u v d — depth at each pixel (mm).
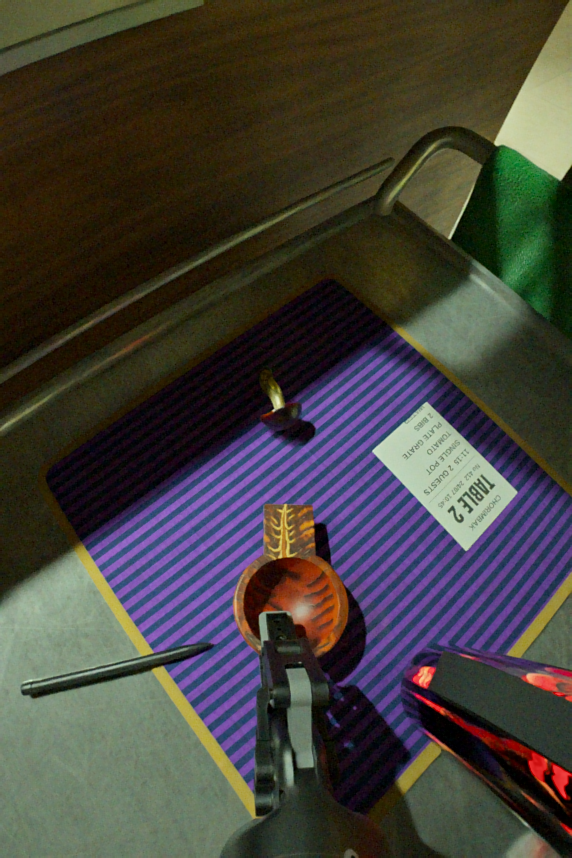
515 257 438
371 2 427
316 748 162
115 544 328
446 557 312
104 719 274
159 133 412
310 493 341
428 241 464
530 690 125
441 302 426
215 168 493
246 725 268
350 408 373
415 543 319
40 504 347
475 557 311
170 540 328
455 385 379
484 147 398
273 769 173
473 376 386
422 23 492
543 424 361
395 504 333
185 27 341
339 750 258
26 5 262
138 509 340
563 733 111
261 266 445
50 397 389
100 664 291
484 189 418
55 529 337
